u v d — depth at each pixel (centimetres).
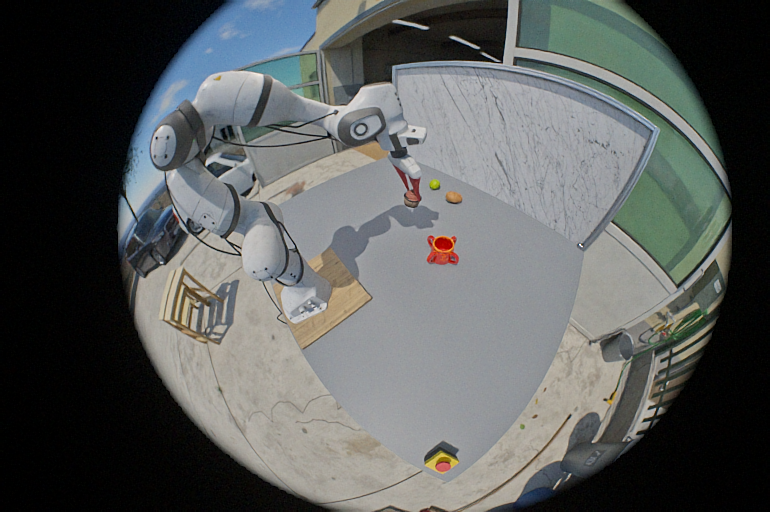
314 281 50.1
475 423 29.3
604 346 84.0
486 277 68.6
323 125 36.3
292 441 32.2
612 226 63.7
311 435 42.9
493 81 68.8
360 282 64.6
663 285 36.8
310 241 77.5
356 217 91.2
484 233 86.6
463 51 495.8
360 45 216.1
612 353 68.3
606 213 62.2
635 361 56.0
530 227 91.5
